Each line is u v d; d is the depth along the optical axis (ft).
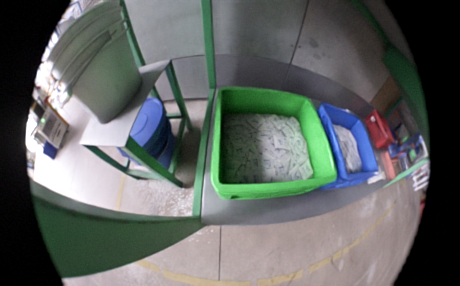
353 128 1.316
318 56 1.352
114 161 1.192
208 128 1.589
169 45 1.419
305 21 0.963
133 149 0.712
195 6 0.972
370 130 1.716
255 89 1.177
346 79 1.466
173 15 1.025
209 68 1.637
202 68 1.853
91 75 0.357
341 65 1.288
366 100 1.605
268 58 1.628
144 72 1.032
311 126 1.148
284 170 1.100
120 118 0.721
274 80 1.974
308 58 1.449
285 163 1.105
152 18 0.970
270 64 1.715
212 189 1.248
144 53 1.425
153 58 1.553
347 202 1.095
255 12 1.043
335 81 1.618
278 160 1.115
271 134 1.253
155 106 1.408
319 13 0.770
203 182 1.329
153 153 1.331
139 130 1.227
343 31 0.787
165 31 1.206
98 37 0.256
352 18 0.516
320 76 1.657
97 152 0.872
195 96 2.399
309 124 1.185
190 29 1.256
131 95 0.801
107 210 0.198
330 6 0.594
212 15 1.028
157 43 1.341
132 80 0.760
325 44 1.127
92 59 0.304
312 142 1.138
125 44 0.540
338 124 1.393
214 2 0.948
